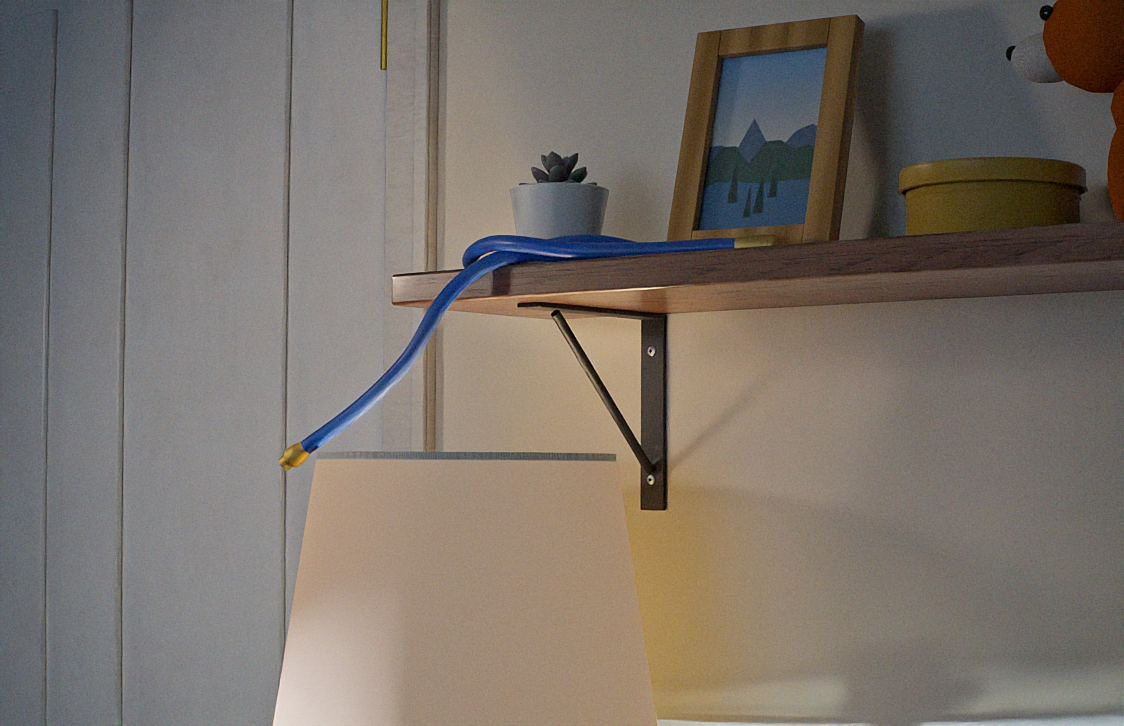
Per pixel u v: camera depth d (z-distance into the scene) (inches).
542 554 60.92
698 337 68.87
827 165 61.46
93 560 88.46
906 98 64.23
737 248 58.38
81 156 90.11
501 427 74.09
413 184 76.36
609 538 62.92
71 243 90.28
